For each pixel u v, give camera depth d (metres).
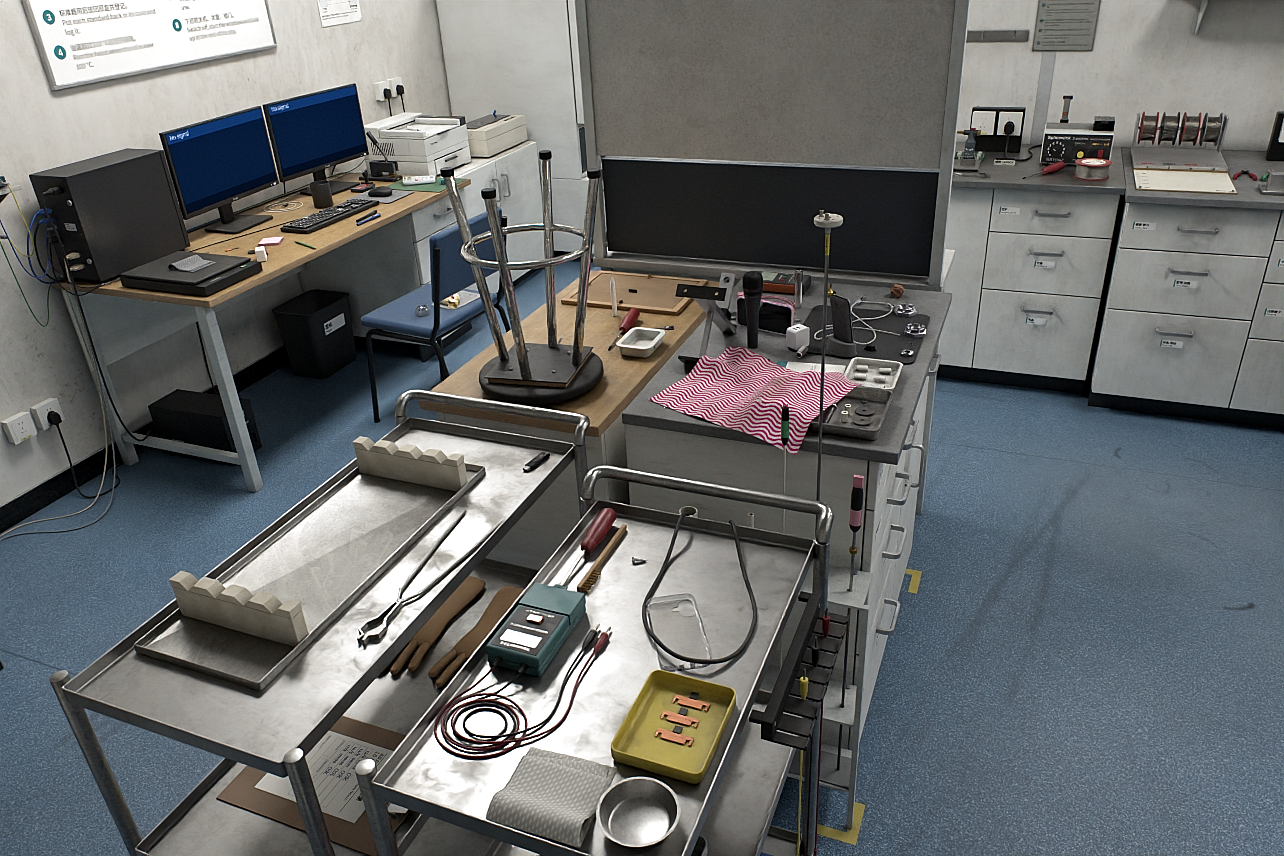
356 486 1.804
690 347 2.182
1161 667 2.412
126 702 1.325
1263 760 2.140
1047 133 3.524
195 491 3.447
